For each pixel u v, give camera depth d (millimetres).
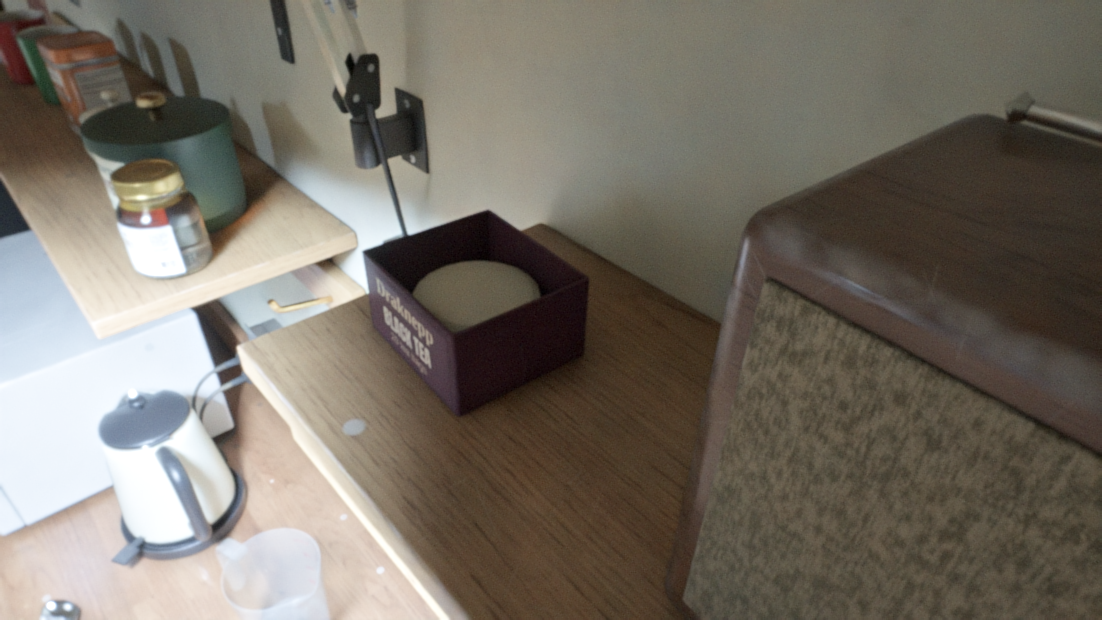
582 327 354
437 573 260
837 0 282
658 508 288
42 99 1035
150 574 1020
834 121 302
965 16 250
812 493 166
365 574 1031
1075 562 122
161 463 933
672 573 232
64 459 1057
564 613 249
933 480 138
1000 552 132
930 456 137
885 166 174
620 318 396
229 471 1115
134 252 639
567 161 445
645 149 391
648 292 418
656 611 251
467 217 385
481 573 261
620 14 367
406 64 544
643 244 422
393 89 574
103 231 728
